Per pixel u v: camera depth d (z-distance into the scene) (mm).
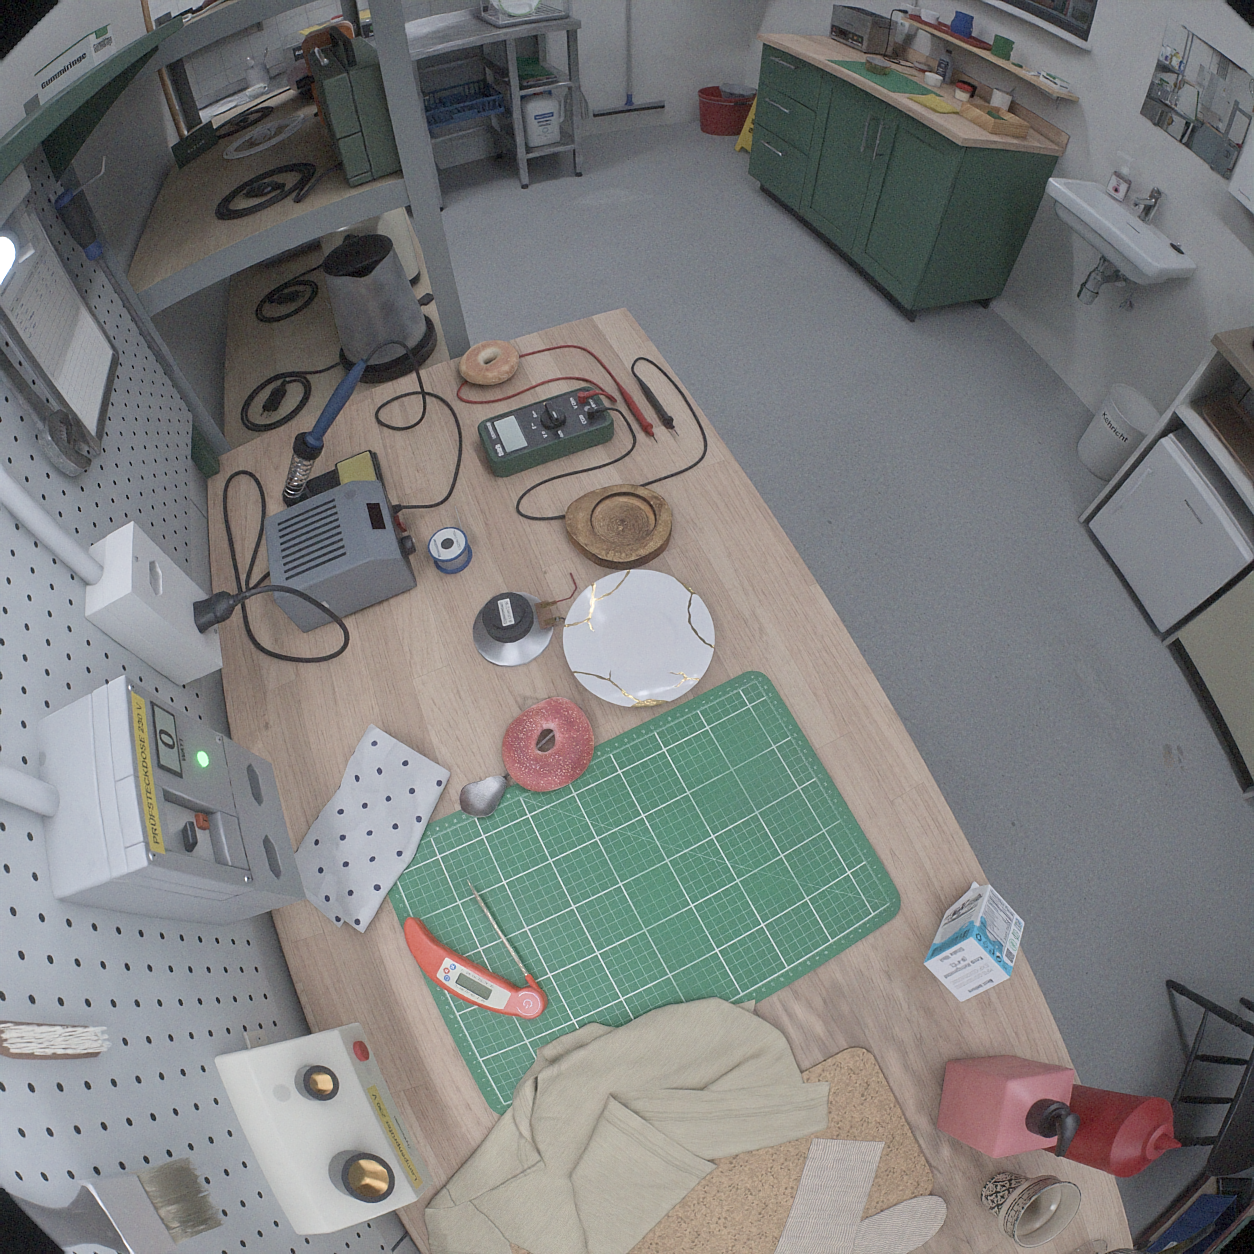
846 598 1761
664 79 2934
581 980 551
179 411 698
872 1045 521
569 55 2214
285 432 853
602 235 2561
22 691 288
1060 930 1341
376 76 529
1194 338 1550
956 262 2063
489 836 611
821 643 710
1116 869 1401
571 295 2348
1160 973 1251
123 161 623
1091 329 1983
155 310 620
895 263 2170
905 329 2308
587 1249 413
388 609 724
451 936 566
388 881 574
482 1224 429
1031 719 1602
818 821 620
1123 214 1499
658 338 2227
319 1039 371
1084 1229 375
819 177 2294
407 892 583
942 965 498
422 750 652
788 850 608
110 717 298
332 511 679
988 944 477
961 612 1747
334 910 559
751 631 716
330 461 825
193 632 492
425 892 584
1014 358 2276
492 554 757
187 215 676
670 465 817
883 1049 518
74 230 398
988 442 2048
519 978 550
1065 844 1443
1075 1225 382
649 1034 508
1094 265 1817
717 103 2934
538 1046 521
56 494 379
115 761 287
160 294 607
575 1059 495
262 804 441
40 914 230
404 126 592
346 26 635
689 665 684
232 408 965
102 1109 188
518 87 2274
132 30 535
